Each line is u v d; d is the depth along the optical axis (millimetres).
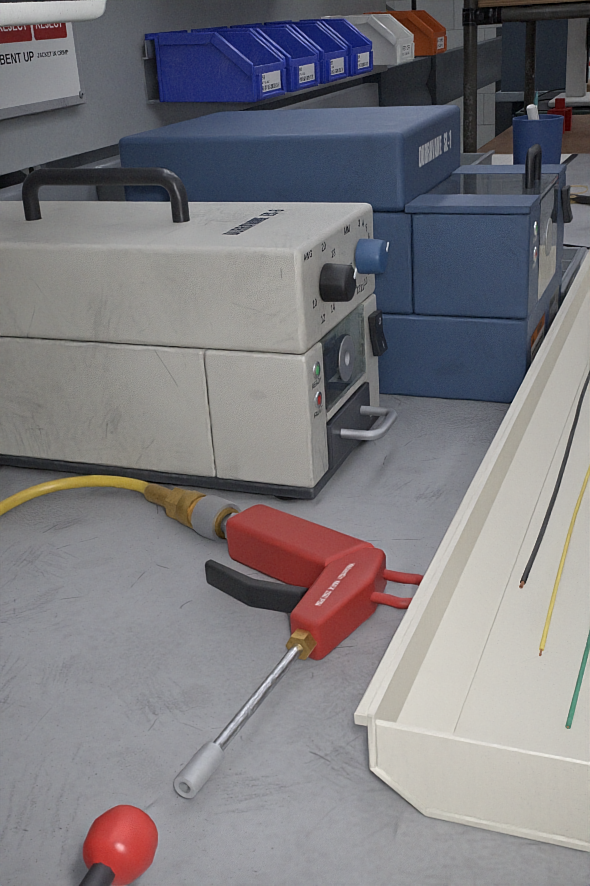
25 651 536
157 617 558
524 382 730
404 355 831
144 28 1196
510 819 396
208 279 630
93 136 1117
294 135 795
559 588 553
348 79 1873
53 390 706
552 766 380
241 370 646
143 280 647
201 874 390
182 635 541
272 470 667
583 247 1189
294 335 623
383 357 838
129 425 694
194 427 676
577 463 697
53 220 737
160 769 446
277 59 1245
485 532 587
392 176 778
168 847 404
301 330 622
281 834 406
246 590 545
